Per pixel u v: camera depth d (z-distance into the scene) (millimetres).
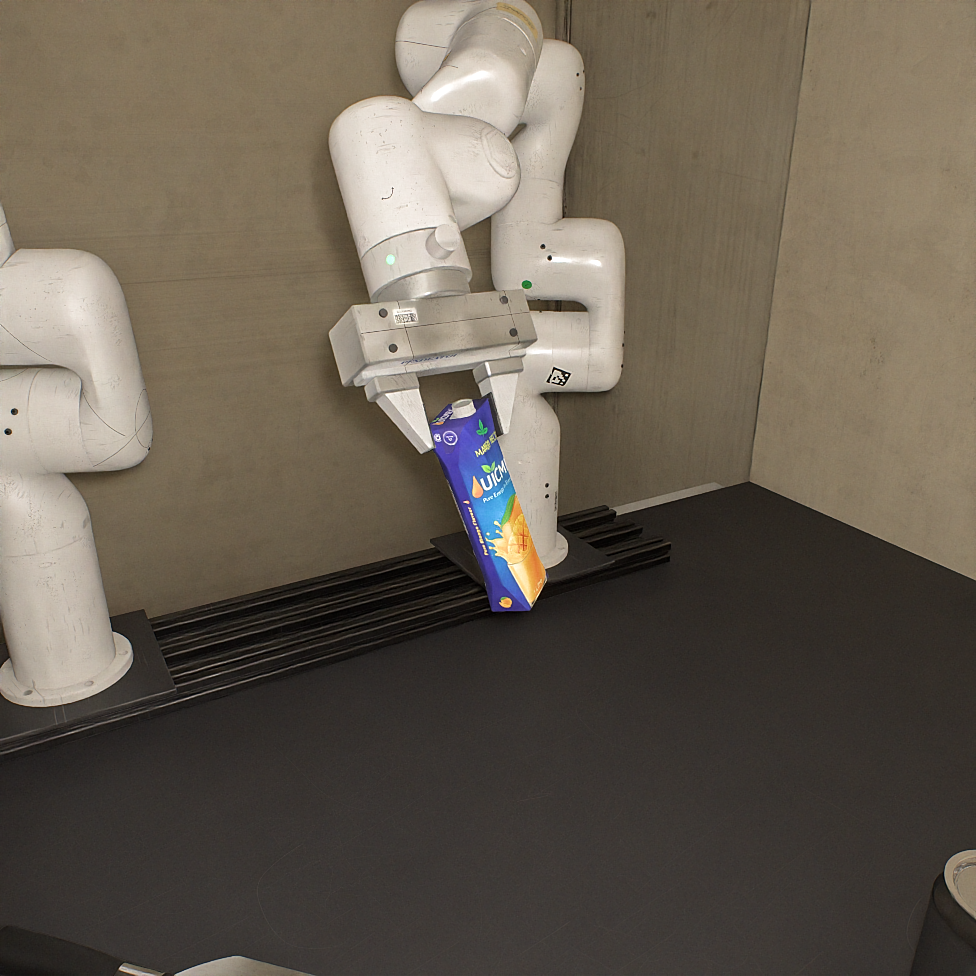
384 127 581
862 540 1242
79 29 1756
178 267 2004
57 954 585
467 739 833
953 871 470
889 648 982
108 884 672
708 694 901
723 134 1817
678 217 1985
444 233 567
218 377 2136
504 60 741
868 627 1023
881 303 1298
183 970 603
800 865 690
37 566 782
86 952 587
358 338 555
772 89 1684
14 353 695
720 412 1982
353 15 1997
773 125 1698
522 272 981
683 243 1987
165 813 742
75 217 1868
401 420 580
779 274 1461
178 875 680
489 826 729
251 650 921
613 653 971
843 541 1239
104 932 632
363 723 855
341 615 1006
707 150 1866
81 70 1782
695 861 694
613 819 736
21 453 739
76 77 1782
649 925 638
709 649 979
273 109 1984
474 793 765
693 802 755
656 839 716
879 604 1073
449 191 620
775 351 1500
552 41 919
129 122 1855
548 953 616
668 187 1996
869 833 722
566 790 769
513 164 656
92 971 575
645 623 1031
